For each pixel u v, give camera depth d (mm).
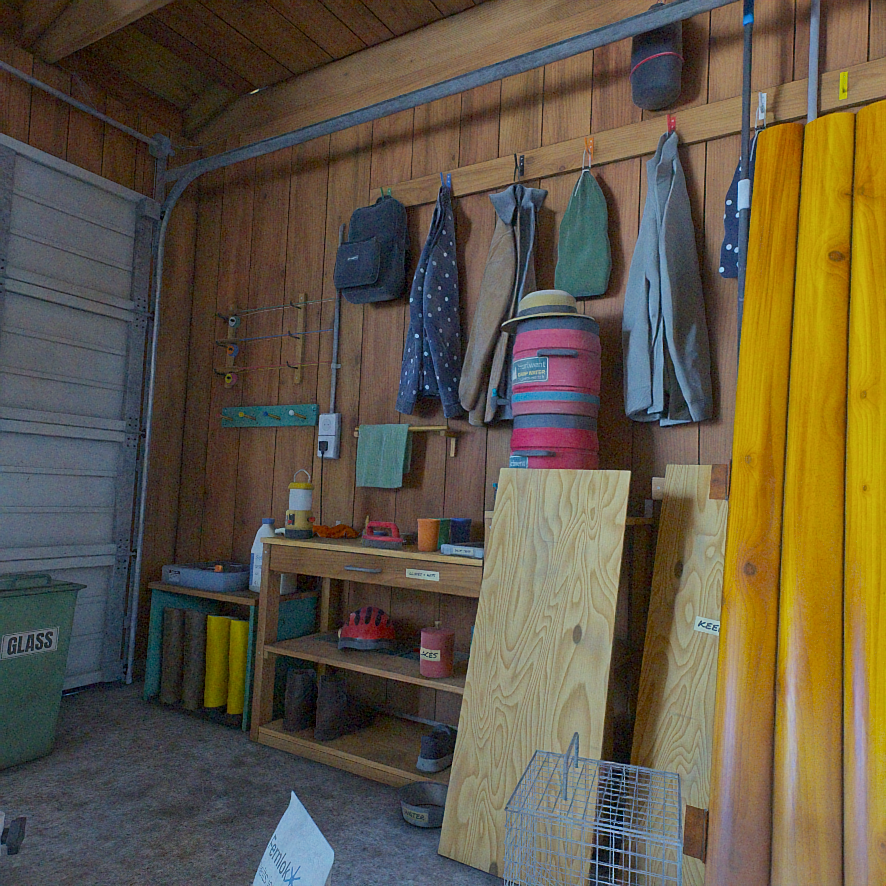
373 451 2637
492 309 2324
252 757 2288
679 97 2215
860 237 1678
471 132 2627
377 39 2888
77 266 2925
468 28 2677
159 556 3277
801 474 1536
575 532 1834
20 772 2123
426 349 2479
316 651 2374
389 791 2074
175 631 2805
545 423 1986
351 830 1833
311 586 2869
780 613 1467
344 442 2838
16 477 2721
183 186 3125
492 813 1696
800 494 1522
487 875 1650
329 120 2687
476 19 2661
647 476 2168
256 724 2427
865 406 1525
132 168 3168
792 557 1486
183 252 3390
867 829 1262
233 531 3145
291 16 2776
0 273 2625
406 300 2727
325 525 2650
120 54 3170
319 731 2307
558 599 1795
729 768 1397
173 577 2822
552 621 1783
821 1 2021
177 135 3368
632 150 2262
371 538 2274
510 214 2360
